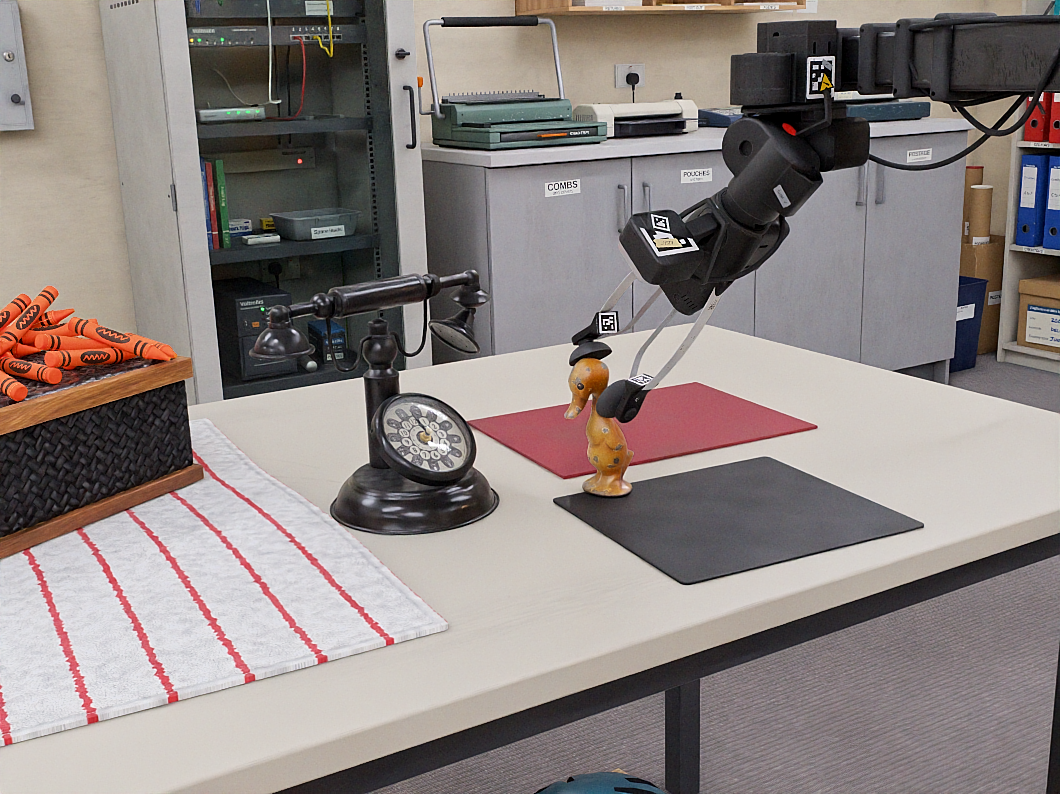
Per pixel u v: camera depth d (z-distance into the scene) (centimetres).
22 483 101.0
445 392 148.4
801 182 90.2
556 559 97.5
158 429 112.8
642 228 92.2
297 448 128.3
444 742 84.1
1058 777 127.6
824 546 97.7
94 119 318.2
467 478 108.0
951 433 126.2
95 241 324.7
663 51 404.3
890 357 403.9
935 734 208.9
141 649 83.4
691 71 411.7
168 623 87.2
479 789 197.3
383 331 108.7
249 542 101.8
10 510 100.3
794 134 92.2
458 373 157.3
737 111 400.8
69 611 89.9
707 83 416.1
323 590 92.1
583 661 81.4
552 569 95.6
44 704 76.5
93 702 76.6
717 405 137.7
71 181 318.5
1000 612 253.3
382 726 74.3
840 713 216.5
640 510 106.8
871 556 96.1
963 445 122.3
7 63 296.2
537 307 329.4
